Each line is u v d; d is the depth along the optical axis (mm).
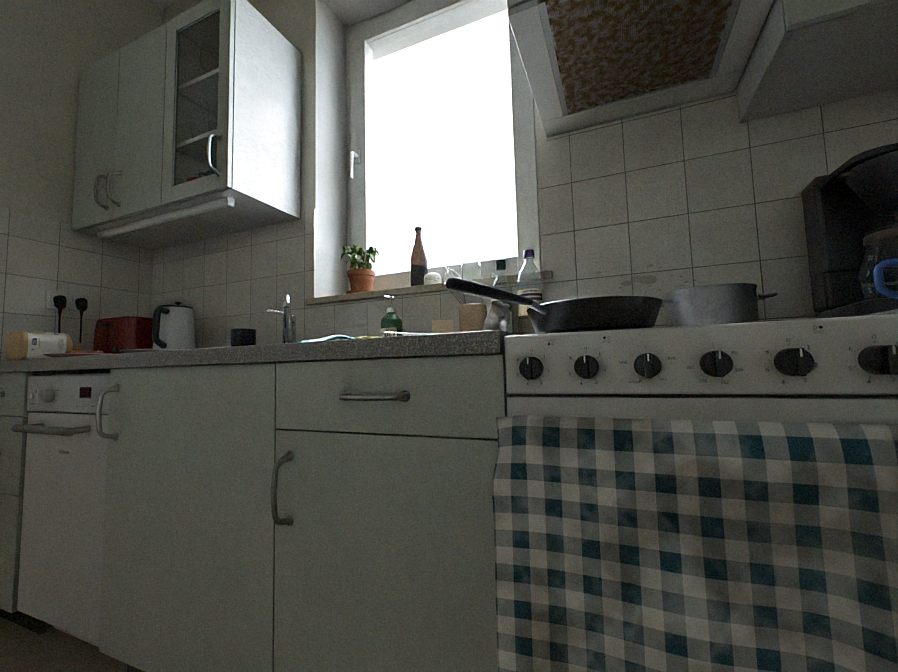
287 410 818
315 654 753
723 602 442
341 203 1763
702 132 1078
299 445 800
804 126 991
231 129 1346
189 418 933
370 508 726
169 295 1922
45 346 1412
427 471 687
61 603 1103
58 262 1649
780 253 994
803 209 919
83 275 1725
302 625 769
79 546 1086
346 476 751
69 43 1731
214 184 1345
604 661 489
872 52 812
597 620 496
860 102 952
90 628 1044
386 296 1318
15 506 1216
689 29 852
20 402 1244
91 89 1692
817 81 893
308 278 1588
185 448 932
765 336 508
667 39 877
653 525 475
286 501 804
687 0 783
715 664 441
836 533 413
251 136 1418
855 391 471
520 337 632
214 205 1424
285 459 790
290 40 1722
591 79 994
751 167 1029
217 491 882
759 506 437
